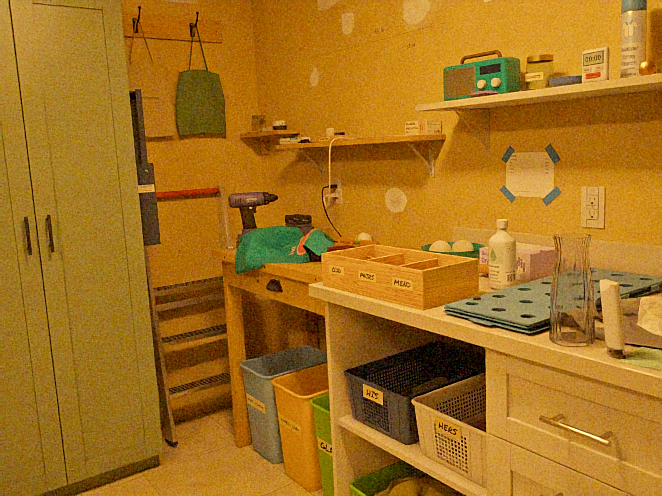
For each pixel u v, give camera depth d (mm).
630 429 1053
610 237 1667
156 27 2765
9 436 2190
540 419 1142
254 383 2553
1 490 2183
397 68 2260
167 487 2419
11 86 2085
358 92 2461
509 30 1846
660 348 1079
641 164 1574
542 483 1211
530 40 1792
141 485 2444
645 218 1583
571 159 1733
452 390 1679
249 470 2518
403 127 2274
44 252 2195
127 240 2366
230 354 2661
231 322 2629
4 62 2066
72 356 2285
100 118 2273
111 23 2258
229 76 3017
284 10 2819
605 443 1038
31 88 2122
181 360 3006
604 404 1079
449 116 2084
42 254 2191
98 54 2248
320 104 2682
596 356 1068
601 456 1097
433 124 2088
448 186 2128
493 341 1235
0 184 2100
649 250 1566
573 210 1748
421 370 2017
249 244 2330
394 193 2359
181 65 2869
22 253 2153
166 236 2903
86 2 2201
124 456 2438
